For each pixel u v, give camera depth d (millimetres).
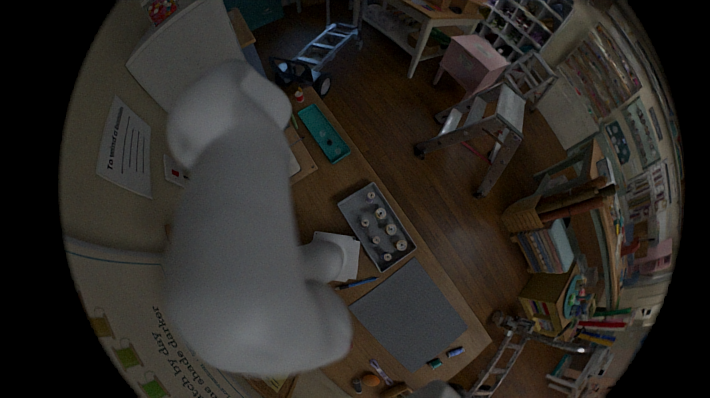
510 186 1626
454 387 909
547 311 1013
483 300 1291
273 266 66
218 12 268
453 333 510
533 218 1162
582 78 1284
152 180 255
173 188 338
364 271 556
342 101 1671
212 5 234
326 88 1614
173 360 82
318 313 90
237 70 132
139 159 212
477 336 512
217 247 54
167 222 267
